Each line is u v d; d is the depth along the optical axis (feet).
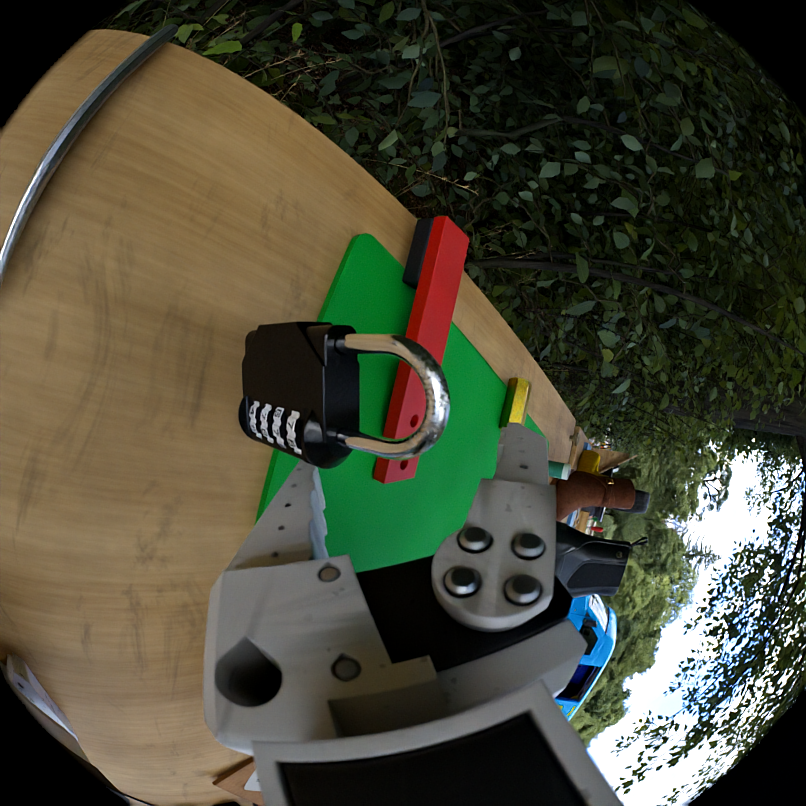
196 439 0.334
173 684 0.262
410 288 0.604
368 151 2.324
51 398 0.180
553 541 0.178
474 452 0.935
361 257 0.492
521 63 2.952
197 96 0.213
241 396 0.379
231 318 0.353
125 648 0.216
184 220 0.273
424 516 0.753
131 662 0.215
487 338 0.948
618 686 91.935
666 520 85.570
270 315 0.397
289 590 0.170
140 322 0.260
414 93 1.613
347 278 0.476
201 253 0.303
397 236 0.573
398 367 0.565
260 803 0.237
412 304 0.615
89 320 0.209
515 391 1.050
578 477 2.417
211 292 0.325
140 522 0.272
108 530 0.236
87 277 0.196
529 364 1.340
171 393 0.303
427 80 1.173
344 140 1.586
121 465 0.255
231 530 0.378
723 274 3.392
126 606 0.237
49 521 0.168
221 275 0.331
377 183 0.507
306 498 0.295
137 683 0.209
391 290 0.561
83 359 0.210
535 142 1.990
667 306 4.523
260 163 0.328
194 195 0.273
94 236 0.188
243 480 0.391
